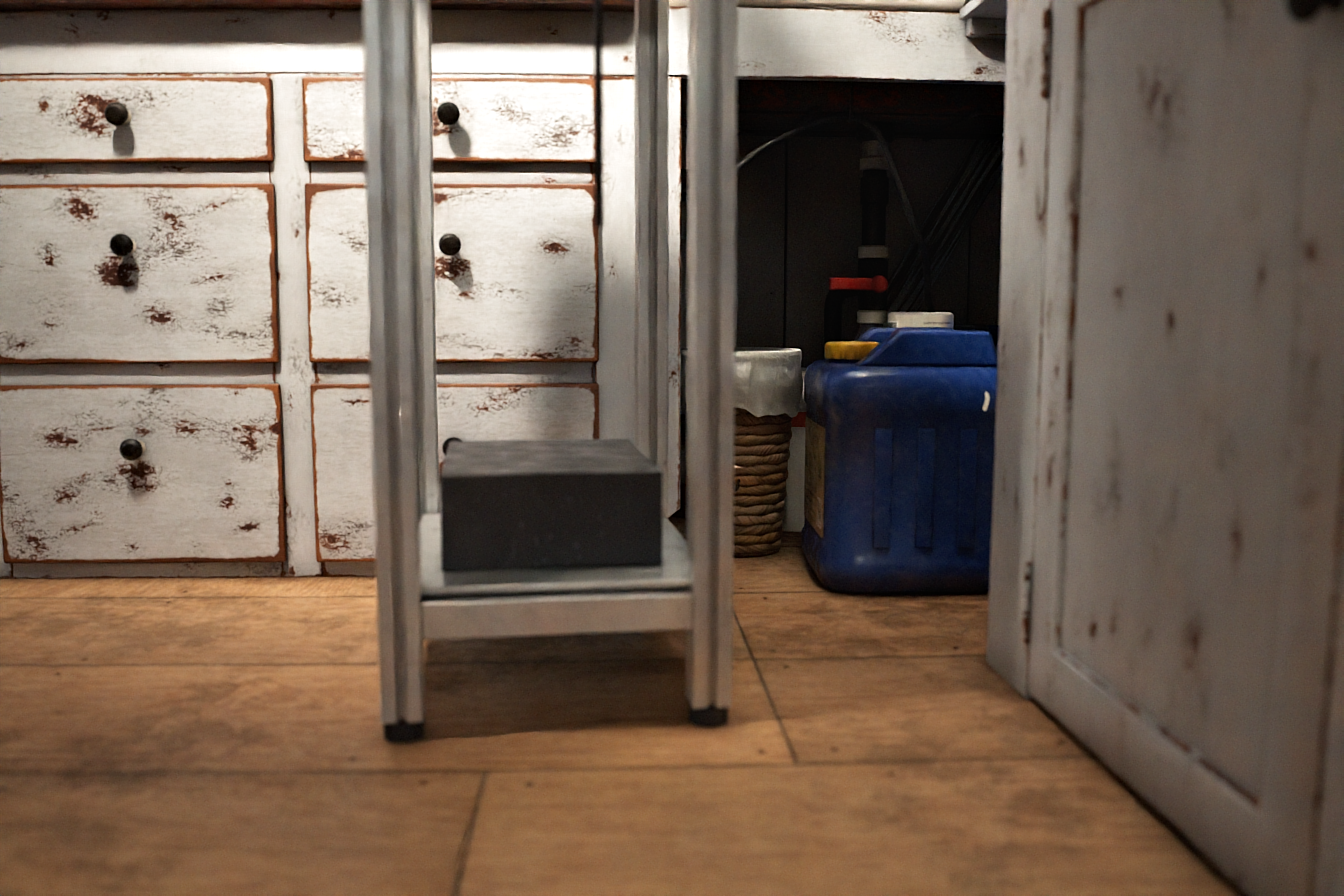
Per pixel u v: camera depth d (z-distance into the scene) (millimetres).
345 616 1575
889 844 910
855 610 1618
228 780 1024
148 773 1038
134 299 1723
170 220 1712
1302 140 749
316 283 1736
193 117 1697
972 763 1072
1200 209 884
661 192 1516
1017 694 1264
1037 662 1213
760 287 2400
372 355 1070
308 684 1290
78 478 1749
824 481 1715
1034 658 1222
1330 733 710
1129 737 995
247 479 1765
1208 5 865
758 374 1886
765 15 1739
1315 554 728
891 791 1011
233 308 1733
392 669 1107
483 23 1717
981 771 1053
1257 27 799
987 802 987
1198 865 868
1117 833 925
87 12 1680
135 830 922
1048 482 1183
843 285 2011
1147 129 971
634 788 1017
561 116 1728
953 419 1669
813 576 1820
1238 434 833
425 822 946
